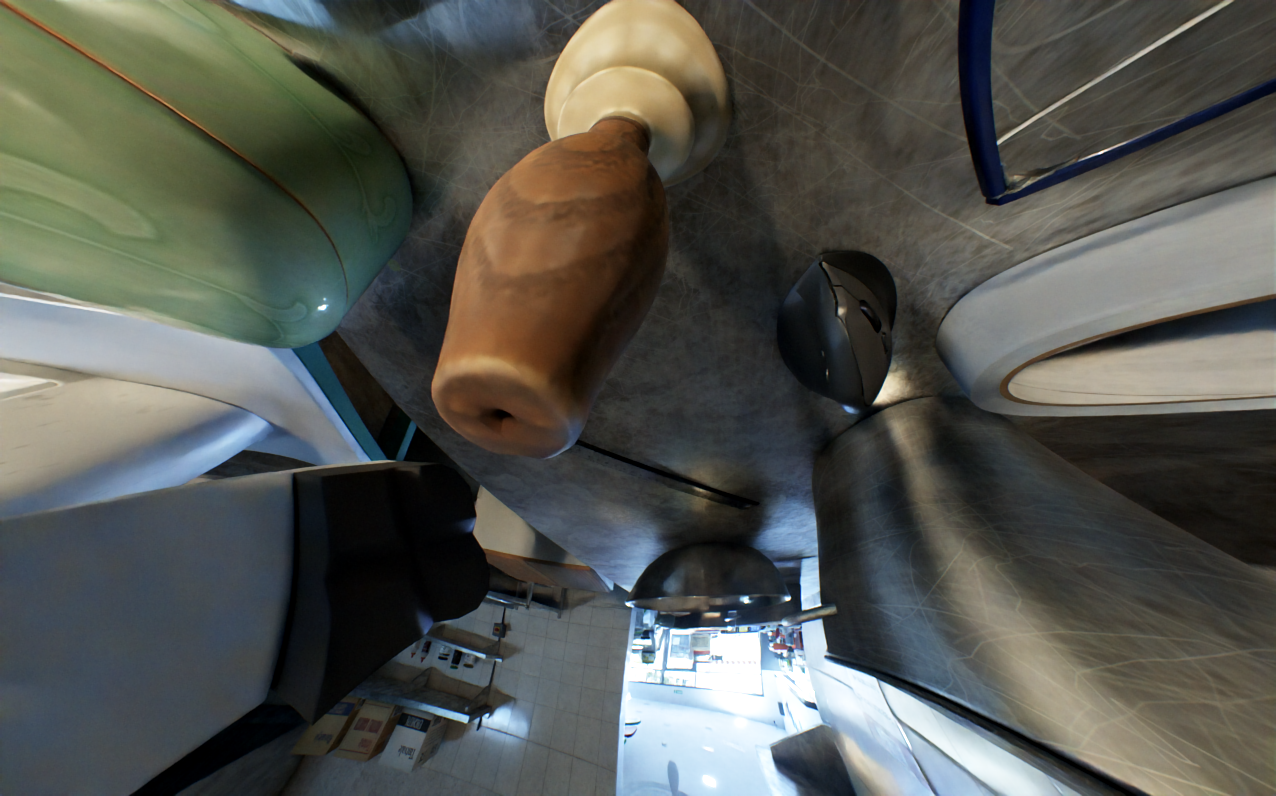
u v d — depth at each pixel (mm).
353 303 155
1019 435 218
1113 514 182
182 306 106
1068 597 160
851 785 1035
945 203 138
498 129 142
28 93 83
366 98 132
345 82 129
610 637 2563
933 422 226
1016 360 153
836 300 178
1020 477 192
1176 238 135
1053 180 100
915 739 667
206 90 98
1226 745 141
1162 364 174
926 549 185
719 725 6993
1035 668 153
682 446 334
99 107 86
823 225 161
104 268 96
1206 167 134
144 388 316
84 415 302
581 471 396
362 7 114
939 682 164
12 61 83
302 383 285
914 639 173
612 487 420
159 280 99
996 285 160
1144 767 141
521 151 152
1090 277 140
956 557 176
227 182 93
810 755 1070
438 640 2474
